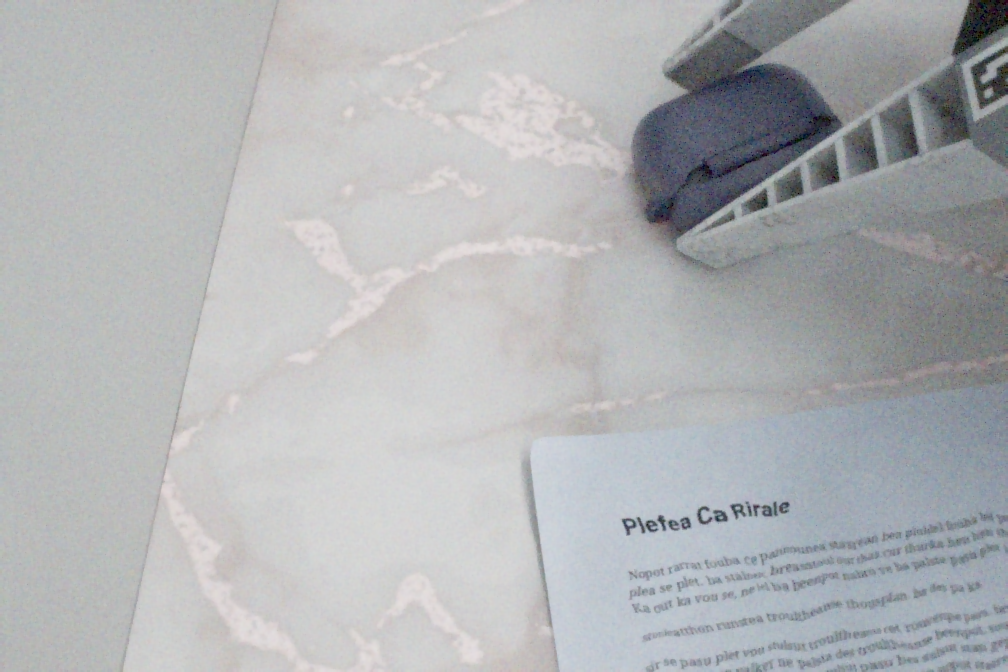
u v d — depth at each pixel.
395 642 0.389
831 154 0.389
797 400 0.420
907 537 0.398
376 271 0.445
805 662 0.382
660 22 0.489
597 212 0.453
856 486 0.406
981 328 0.429
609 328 0.433
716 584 0.394
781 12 0.435
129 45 0.356
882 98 0.472
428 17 0.493
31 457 0.315
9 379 0.300
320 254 0.449
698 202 0.427
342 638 0.390
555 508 0.400
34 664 0.323
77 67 0.323
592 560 0.396
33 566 0.320
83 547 0.352
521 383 0.425
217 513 0.409
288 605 0.395
